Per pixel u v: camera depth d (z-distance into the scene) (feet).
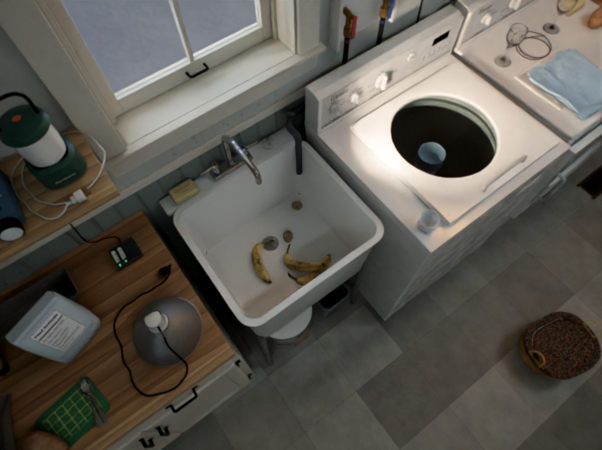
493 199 4.608
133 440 4.525
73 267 4.580
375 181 4.754
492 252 7.546
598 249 7.515
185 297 4.393
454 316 7.050
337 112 4.797
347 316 7.100
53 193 3.224
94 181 3.246
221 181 5.033
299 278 5.476
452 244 4.911
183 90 4.336
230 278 5.589
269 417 6.436
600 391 6.471
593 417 6.313
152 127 4.128
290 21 4.221
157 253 4.627
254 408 6.499
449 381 6.596
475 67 5.544
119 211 4.691
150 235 4.729
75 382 4.043
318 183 5.440
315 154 5.165
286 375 6.703
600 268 7.355
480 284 7.286
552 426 6.274
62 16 3.212
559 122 5.055
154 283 4.472
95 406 3.933
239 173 5.071
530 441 6.194
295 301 4.571
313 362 6.781
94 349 4.179
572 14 5.897
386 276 5.760
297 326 6.159
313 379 6.665
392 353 6.810
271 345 6.920
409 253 4.779
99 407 3.903
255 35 4.497
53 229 3.119
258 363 6.798
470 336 6.896
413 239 4.512
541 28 5.788
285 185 5.829
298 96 5.068
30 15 2.686
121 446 4.472
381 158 4.840
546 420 6.313
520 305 7.102
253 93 4.514
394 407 6.450
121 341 4.207
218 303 7.264
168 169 4.620
